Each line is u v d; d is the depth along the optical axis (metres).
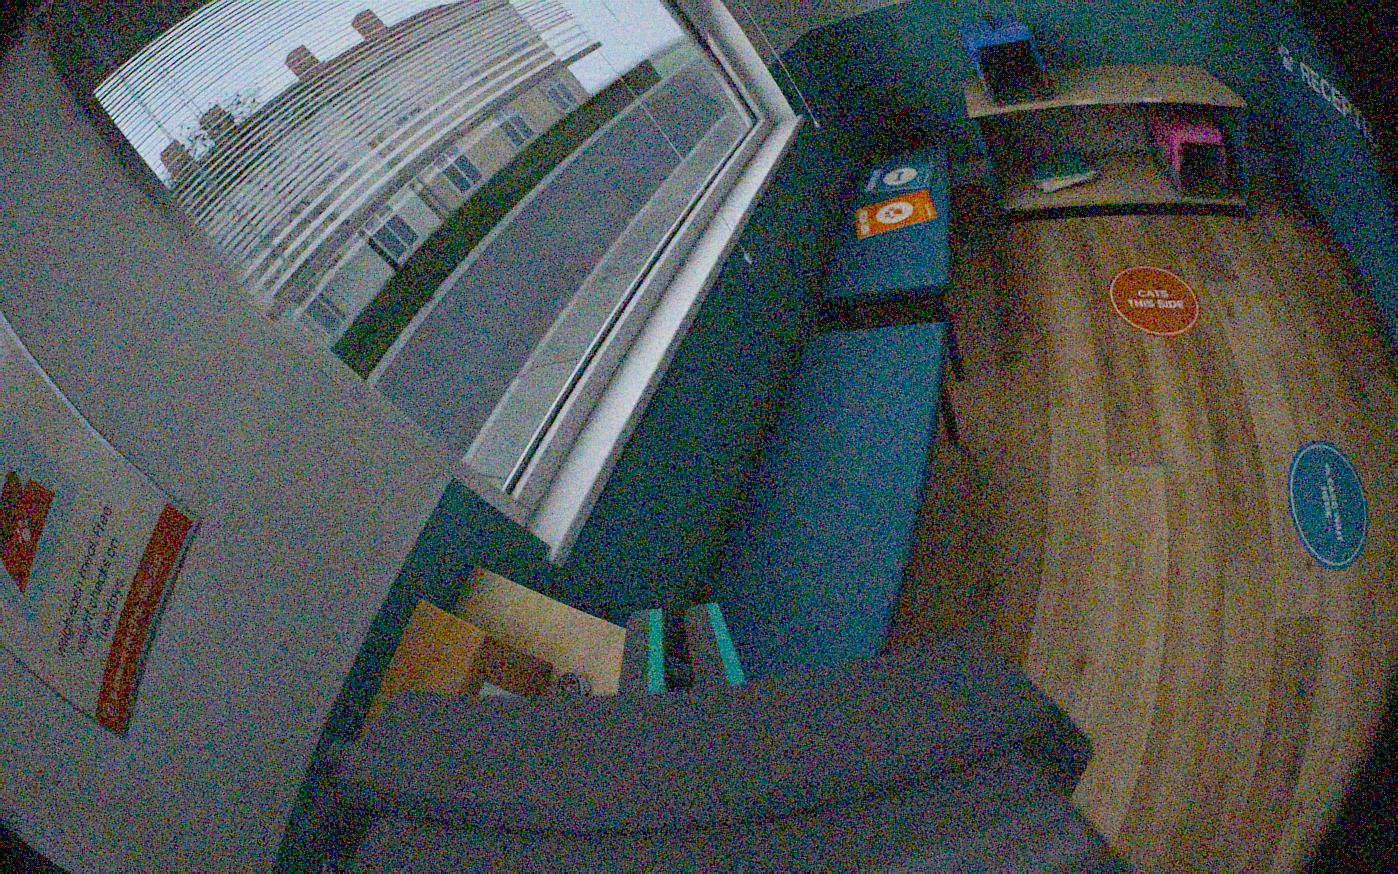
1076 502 1.006
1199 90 0.658
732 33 1.344
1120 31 0.870
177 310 0.397
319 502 0.564
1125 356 1.087
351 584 0.592
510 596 0.633
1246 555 0.573
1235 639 0.508
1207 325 0.892
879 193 1.573
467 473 0.833
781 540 1.002
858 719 0.052
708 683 0.083
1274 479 0.568
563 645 0.528
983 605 1.034
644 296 1.143
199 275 0.416
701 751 0.051
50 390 0.246
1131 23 0.796
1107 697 0.695
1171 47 0.732
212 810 0.352
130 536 0.345
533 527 0.911
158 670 0.352
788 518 1.025
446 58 0.591
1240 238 0.843
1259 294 0.740
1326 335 0.461
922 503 0.876
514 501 0.904
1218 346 0.840
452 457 0.812
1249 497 0.621
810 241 1.573
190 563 0.416
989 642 0.970
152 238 0.350
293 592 0.526
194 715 0.379
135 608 0.338
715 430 1.184
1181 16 0.562
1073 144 1.473
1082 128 1.378
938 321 1.651
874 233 1.436
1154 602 0.727
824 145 1.730
